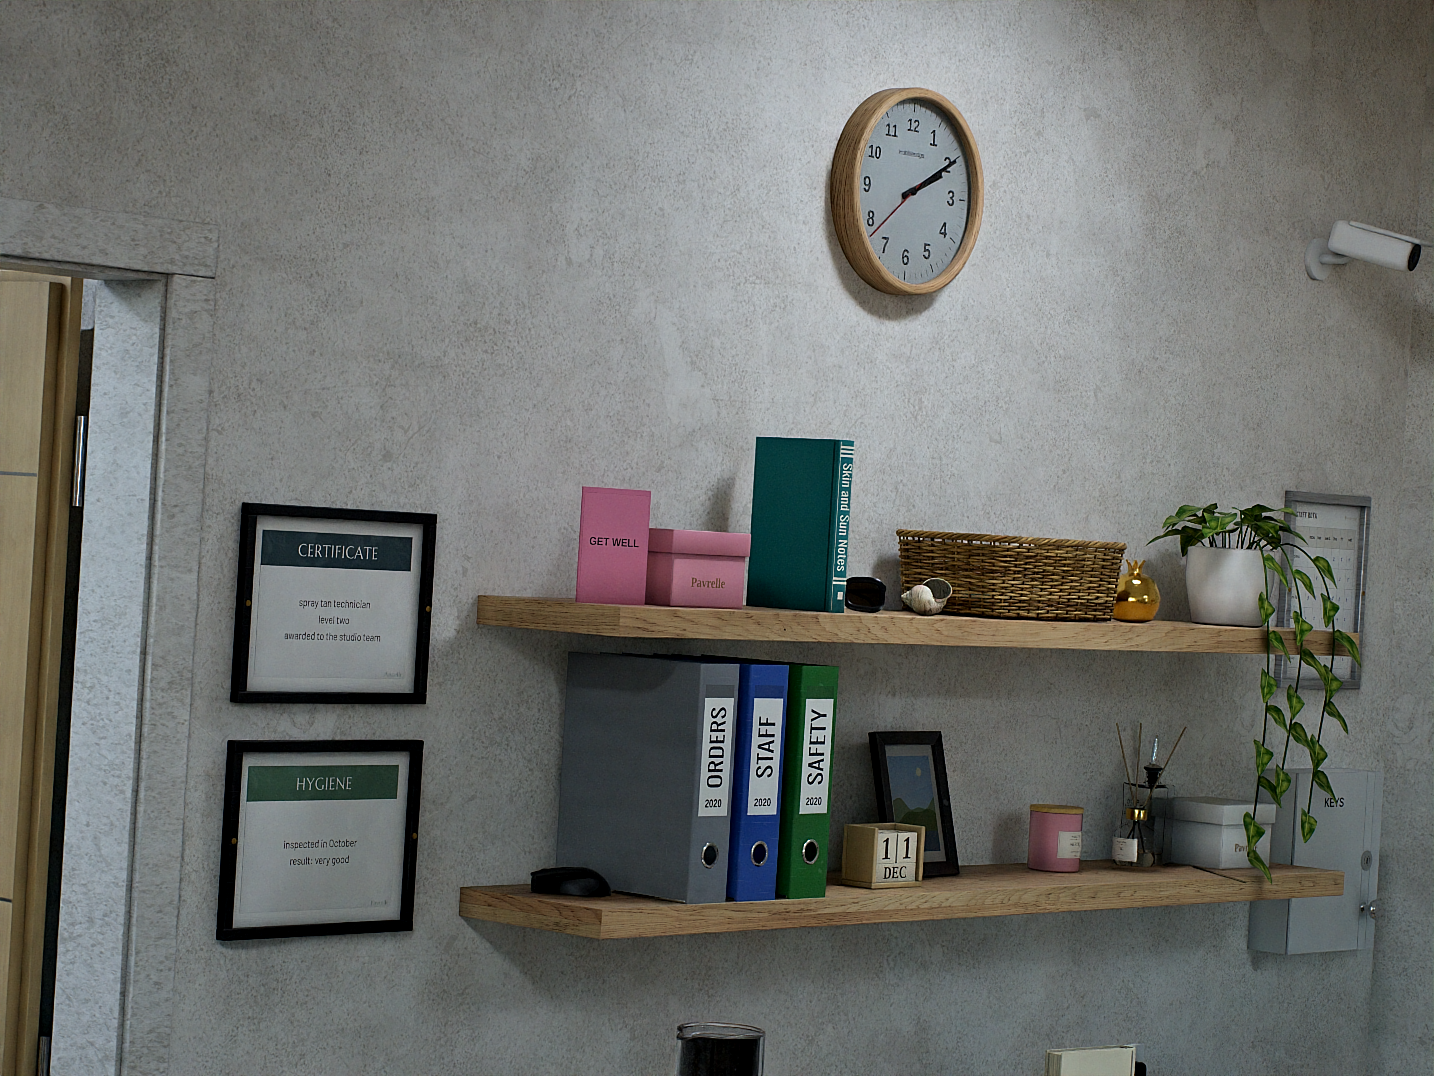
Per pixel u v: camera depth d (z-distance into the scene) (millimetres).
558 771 4957
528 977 4933
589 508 4731
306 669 4611
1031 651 5706
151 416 4425
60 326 4543
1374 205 6356
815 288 5295
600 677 4898
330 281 4619
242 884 4550
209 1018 4531
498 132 4820
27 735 4536
